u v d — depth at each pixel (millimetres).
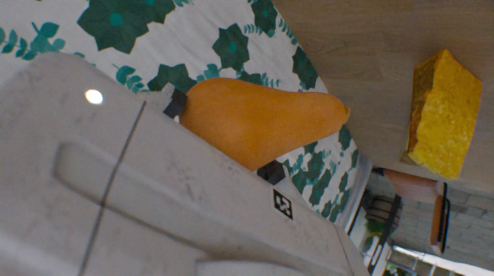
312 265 104
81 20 245
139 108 88
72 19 238
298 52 533
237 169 109
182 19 335
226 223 83
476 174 570
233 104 136
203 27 361
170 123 96
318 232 124
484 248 3347
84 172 58
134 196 65
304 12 436
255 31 435
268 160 156
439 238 1134
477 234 2909
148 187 71
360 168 938
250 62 440
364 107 623
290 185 162
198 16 352
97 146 64
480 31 258
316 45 507
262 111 142
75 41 246
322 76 600
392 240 8124
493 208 1951
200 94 141
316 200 714
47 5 214
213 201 84
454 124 320
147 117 88
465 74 325
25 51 210
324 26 444
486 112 372
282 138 149
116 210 58
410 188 1536
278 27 475
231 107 135
